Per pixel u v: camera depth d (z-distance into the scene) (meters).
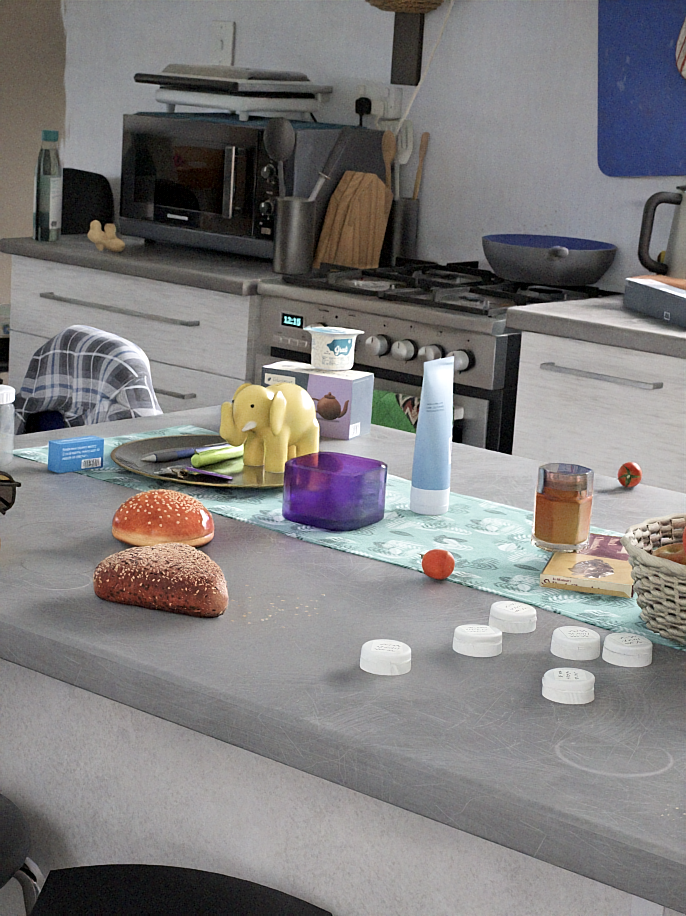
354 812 1.868
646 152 4.151
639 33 4.131
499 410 3.810
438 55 4.485
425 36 4.502
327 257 4.368
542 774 1.422
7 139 5.459
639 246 3.956
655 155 4.138
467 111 4.452
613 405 3.576
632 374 3.542
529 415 3.697
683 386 3.478
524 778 1.412
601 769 1.439
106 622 1.712
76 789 2.123
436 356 3.809
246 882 1.882
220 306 4.187
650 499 2.306
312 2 4.703
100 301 4.422
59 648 1.663
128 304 4.366
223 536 2.021
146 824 2.058
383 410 3.853
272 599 1.811
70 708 2.113
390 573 1.922
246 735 1.533
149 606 1.756
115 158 5.195
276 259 4.248
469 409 3.798
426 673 1.630
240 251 4.401
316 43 4.710
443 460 2.151
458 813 1.406
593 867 1.336
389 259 4.506
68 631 1.681
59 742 2.131
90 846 2.119
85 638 1.665
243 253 4.399
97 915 1.824
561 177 4.313
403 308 3.867
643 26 4.123
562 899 1.723
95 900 1.837
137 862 2.074
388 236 4.497
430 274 4.285
